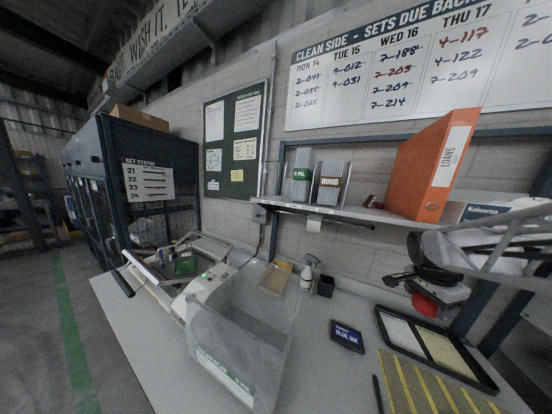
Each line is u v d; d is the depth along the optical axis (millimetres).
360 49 511
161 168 893
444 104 434
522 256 122
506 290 442
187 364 368
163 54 935
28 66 2353
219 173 1024
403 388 345
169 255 791
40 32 1561
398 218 348
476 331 497
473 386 347
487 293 433
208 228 1240
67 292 1344
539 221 92
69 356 868
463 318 475
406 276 302
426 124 470
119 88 1339
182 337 435
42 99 2691
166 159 923
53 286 1396
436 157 287
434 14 404
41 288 1355
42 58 2163
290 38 632
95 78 2612
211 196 1109
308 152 461
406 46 449
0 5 1315
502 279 115
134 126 733
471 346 454
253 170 868
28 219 1804
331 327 493
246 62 768
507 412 306
